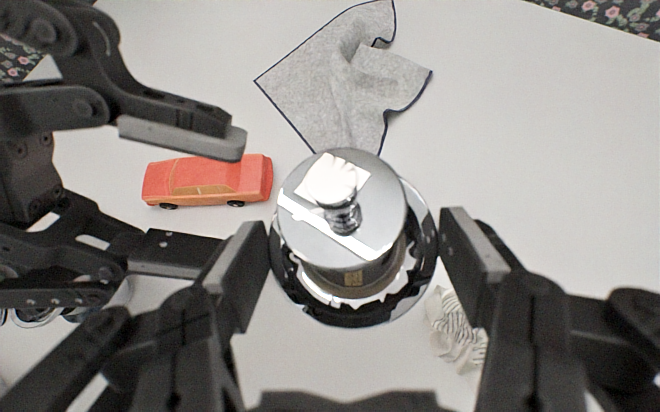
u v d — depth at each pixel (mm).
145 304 382
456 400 299
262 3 495
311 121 414
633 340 52
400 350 319
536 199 339
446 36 419
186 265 122
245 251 92
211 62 477
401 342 321
